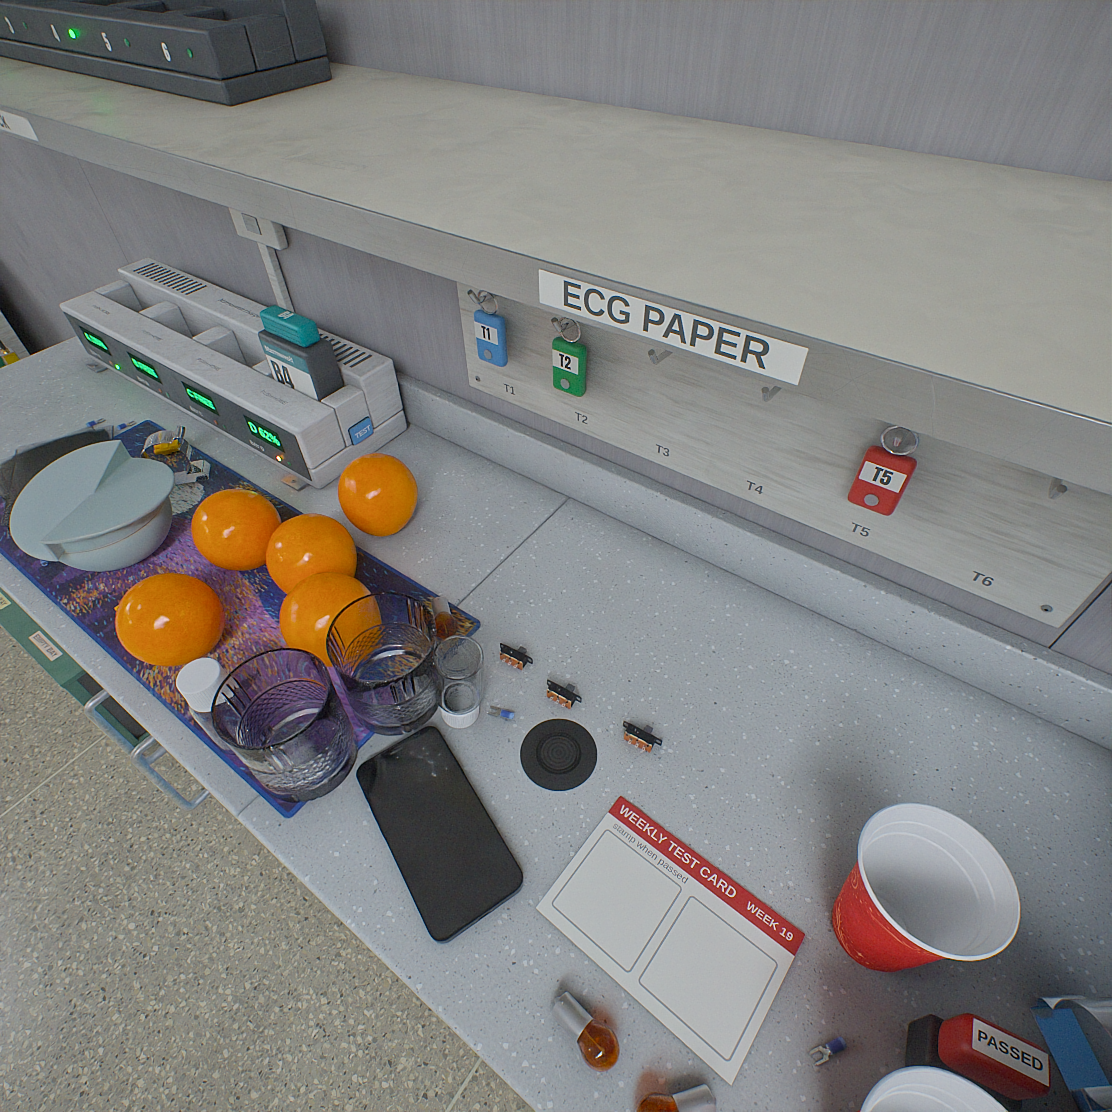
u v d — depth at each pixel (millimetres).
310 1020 1148
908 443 464
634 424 611
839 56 368
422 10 503
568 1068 385
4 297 1665
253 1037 1134
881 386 225
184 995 1179
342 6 544
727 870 458
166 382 829
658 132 409
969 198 319
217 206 834
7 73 583
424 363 772
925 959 360
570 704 542
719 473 585
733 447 558
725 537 620
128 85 537
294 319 691
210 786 509
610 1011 403
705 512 620
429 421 804
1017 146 346
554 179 353
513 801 495
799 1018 399
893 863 416
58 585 653
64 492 631
